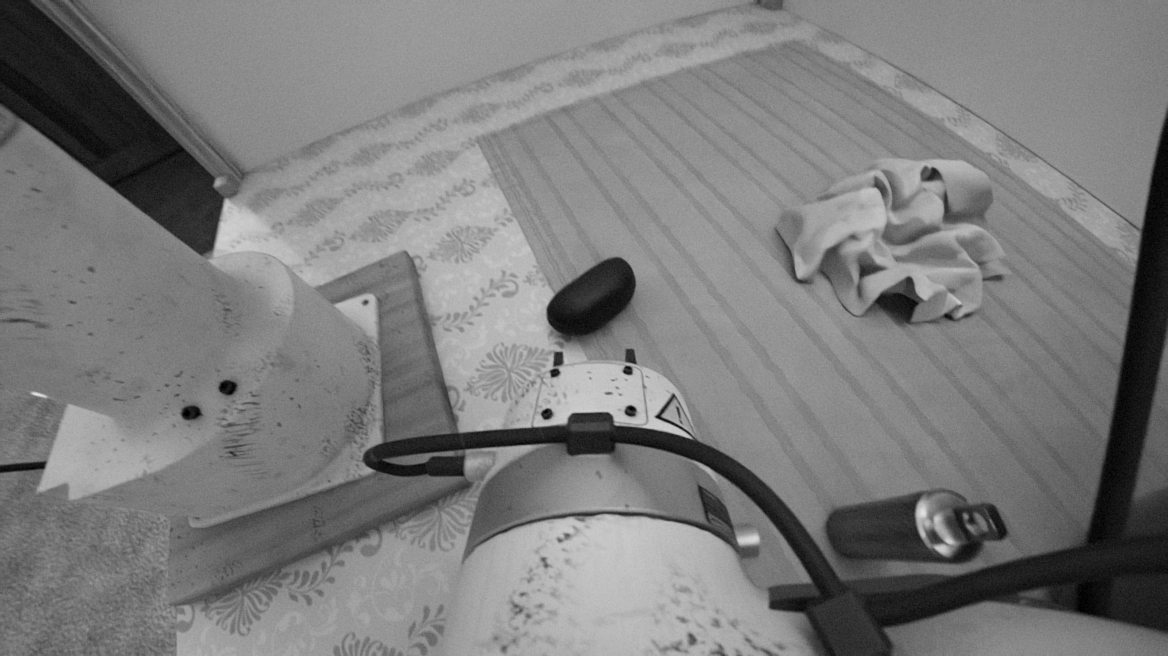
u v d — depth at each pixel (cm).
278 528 19.0
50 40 140.5
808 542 6.4
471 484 20.8
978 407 19.4
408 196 34.0
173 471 13.7
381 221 32.7
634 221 29.1
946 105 33.4
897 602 5.3
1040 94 26.7
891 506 13.2
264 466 16.6
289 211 35.4
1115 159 23.8
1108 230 24.3
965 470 18.0
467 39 39.8
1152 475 16.2
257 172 40.2
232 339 15.2
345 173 37.4
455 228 31.1
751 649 5.9
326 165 38.7
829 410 20.5
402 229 31.9
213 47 30.4
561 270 27.5
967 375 20.4
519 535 7.8
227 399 14.5
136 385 12.4
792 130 32.9
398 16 35.4
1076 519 15.9
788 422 20.5
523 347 24.8
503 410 22.8
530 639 5.9
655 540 7.3
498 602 6.7
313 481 19.5
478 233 30.5
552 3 40.1
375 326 24.3
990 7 27.0
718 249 26.9
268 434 15.8
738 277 25.5
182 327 13.1
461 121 39.5
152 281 12.0
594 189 31.4
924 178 24.6
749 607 7.0
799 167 30.4
